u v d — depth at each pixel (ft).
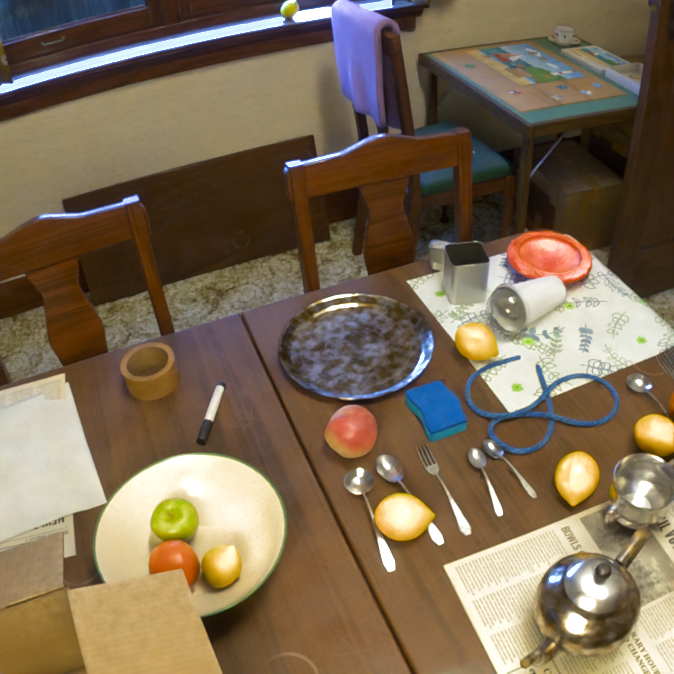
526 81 7.699
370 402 3.906
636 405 3.761
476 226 9.623
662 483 3.168
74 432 3.820
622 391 3.847
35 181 7.847
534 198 9.090
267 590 3.080
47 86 7.094
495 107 7.305
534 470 3.490
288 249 9.367
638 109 6.472
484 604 2.942
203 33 7.674
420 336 4.256
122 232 4.220
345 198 9.677
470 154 4.680
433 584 3.058
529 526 3.246
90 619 2.333
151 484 3.299
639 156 6.762
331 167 4.425
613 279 4.576
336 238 9.565
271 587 3.091
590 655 2.517
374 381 4.005
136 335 8.303
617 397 3.779
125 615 2.382
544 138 10.386
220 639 2.904
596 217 8.726
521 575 3.032
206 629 2.941
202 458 3.338
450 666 2.759
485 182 7.779
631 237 7.500
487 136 9.975
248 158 8.675
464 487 3.444
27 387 4.102
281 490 3.495
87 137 7.782
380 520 3.165
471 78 7.810
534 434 3.664
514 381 3.955
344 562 3.171
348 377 4.040
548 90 7.507
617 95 7.413
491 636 2.826
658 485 3.187
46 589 2.394
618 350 4.090
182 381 4.107
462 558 3.147
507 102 7.260
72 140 7.728
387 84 7.012
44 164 7.764
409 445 3.665
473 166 7.708
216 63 7.780
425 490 3.447
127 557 3.095
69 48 7.456
